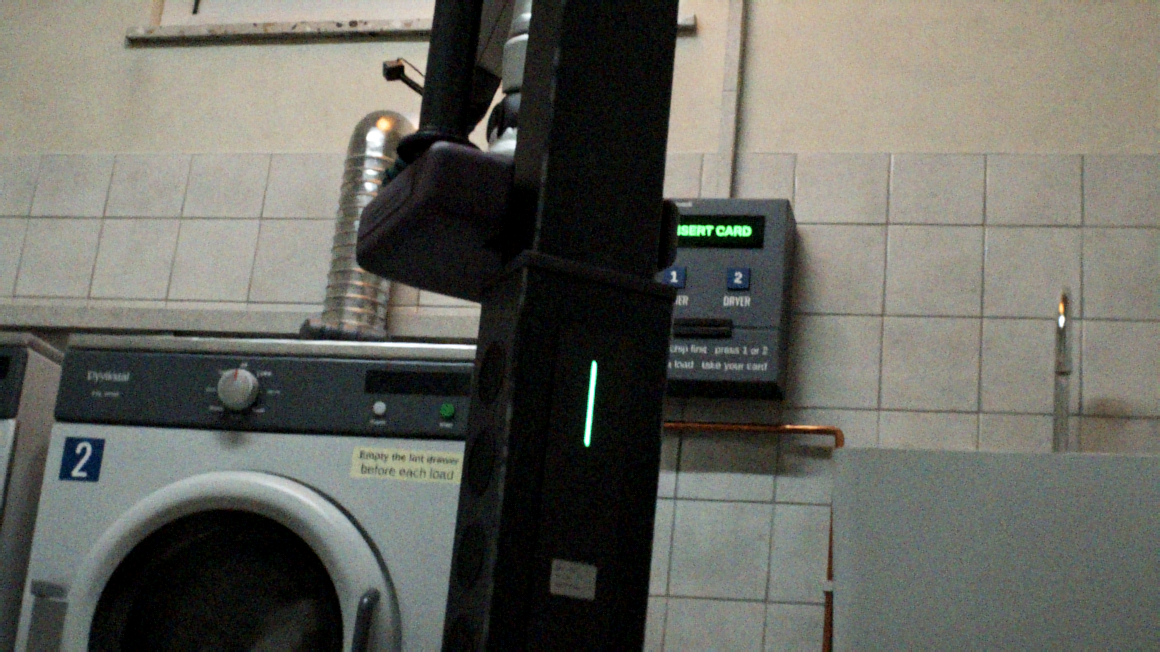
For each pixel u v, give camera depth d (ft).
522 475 5.798
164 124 10.968
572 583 5.762
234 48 11.032
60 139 11.113
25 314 10.591
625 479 5.938
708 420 9.547
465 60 6.370
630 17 6.465
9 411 8.158
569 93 6.285
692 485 9.450
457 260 6.544
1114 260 9.319
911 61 9.977
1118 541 6.931
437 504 7.554
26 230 10.932
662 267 6.418
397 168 8.479
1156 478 6.962
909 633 7.027
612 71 6.377
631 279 6.129
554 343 5.962
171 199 10.754
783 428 9.326
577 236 6.155
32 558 7.902
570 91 6.288
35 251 10.859
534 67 6.476
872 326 9.508
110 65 11.208
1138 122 9.557
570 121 6.258
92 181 10.928
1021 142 9.674
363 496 7.641
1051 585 6.947
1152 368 9.089
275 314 10.206
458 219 6.152
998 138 9.712
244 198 10.639
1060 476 7.054
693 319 9.359
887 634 7.046
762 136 10.034
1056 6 9.885
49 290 10.745
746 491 9.373
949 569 7.058
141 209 10.780
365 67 10.770
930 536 7.111
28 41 11.422
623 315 6.090
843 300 9.592
